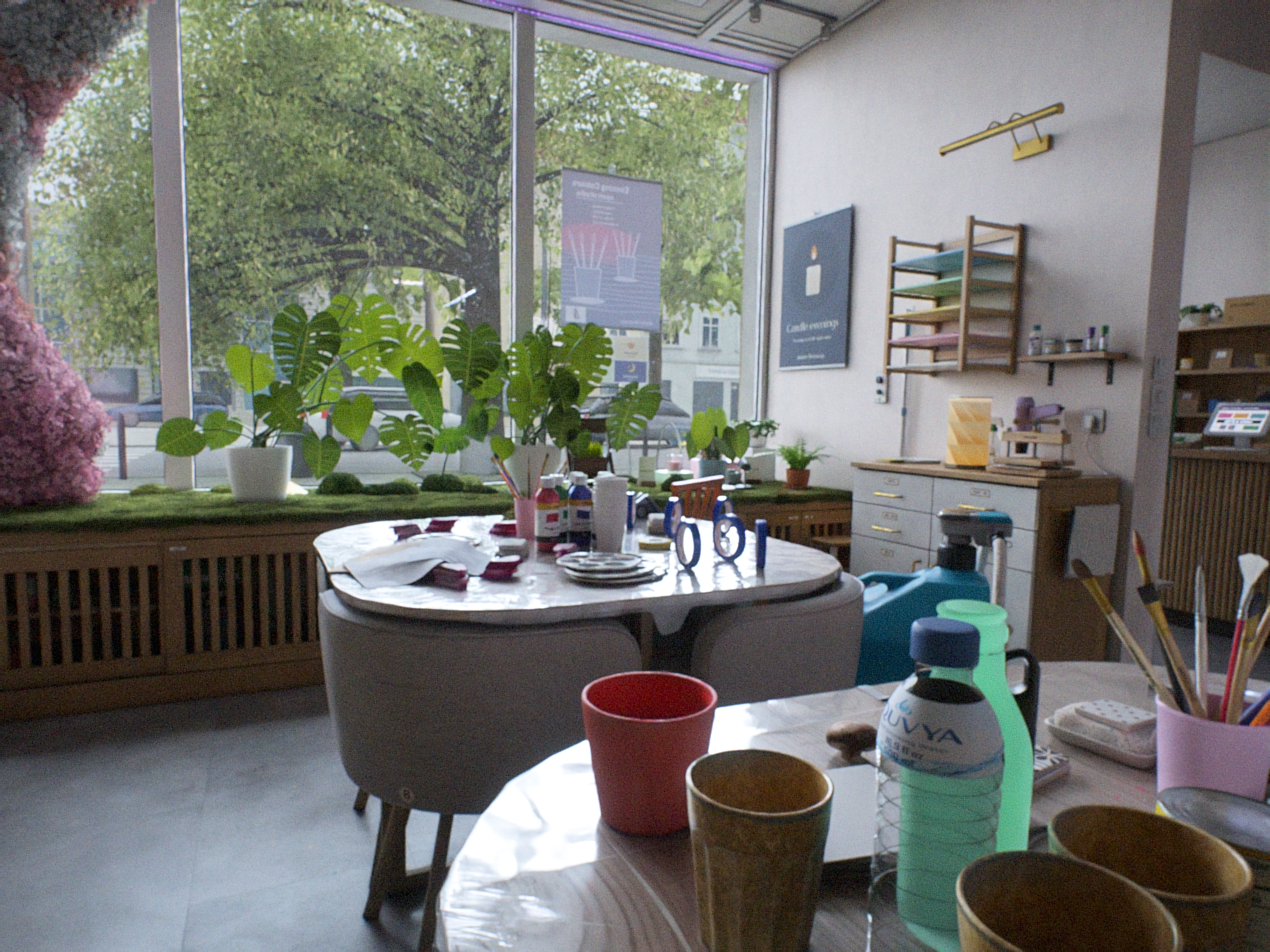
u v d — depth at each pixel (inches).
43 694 104.21
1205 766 23.63
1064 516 107.74
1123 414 111.54
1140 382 109.28
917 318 137.17
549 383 144.58
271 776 89.47
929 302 143.38
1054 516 106.87
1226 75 183.46
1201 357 229.67
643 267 173.79
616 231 170.37
